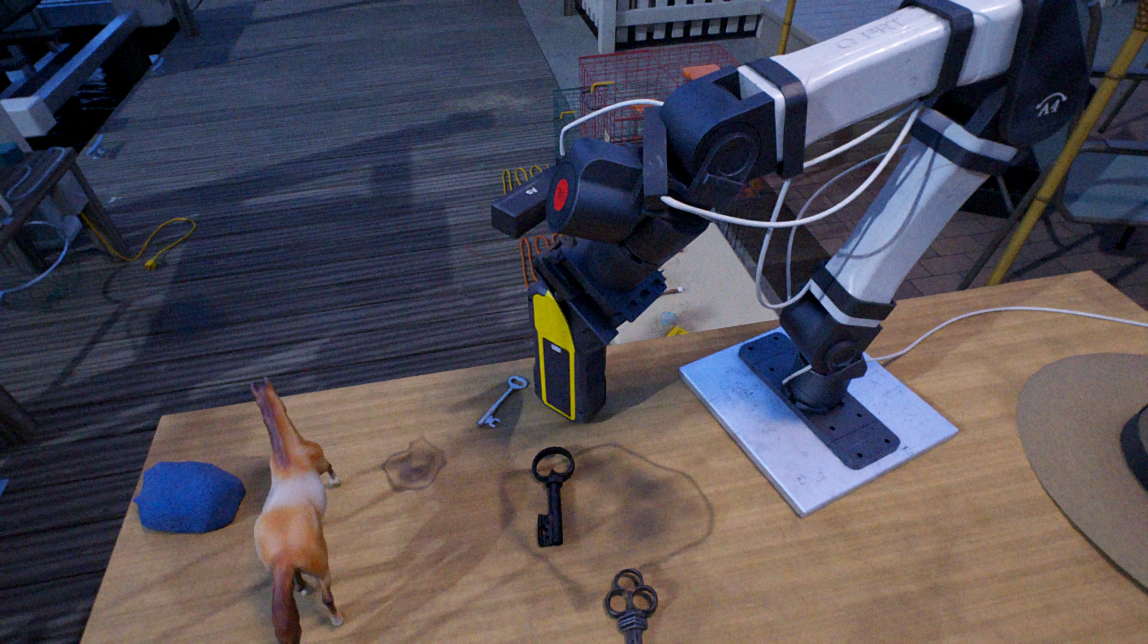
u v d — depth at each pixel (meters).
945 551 0.600
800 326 0.634
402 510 0.645
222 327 2.136
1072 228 2.460
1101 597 0.565
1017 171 2.608
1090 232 2.437
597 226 0.450
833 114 0.440
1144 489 0.633
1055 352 0.791
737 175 0.436
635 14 3.860
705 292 1.602
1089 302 0.860
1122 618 0.551
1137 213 1.808
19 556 1.532
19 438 1.776
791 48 2.660
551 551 0.608
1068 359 0.774
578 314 0.554
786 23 2.172
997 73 0.443
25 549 1.545
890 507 0.636
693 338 0.824
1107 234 2.425
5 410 1.718
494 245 2.460
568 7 4.538
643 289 0.566
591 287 0.542
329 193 2.781
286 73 3.857
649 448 0.696
